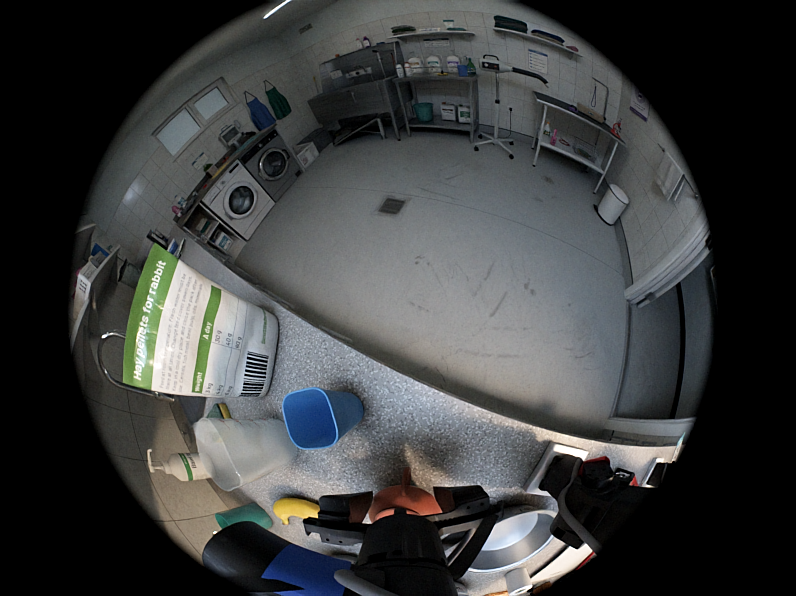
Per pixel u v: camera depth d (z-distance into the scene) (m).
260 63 0.877
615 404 0.649
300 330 0.321
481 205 1.427
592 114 0.556
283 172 1.980
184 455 0.190
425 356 1.135
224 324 0.218
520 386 0.939
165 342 0.129
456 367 1.072
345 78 1.628
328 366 0.288
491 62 0.702
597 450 0.134
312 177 2.171
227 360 0.213
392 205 1.623
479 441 0.205
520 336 1.039
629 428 0.382
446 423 0.225
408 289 1.307
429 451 0.215
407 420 0.237
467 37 0.609
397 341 1.203
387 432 0.236
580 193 1.261
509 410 0.907
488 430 0.208
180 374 0.142
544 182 1.391
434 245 1.382
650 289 0.567
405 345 1.184
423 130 2.105
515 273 1.176
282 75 1.333
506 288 1.159
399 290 1.319
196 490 0.167
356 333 1.280
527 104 1.168
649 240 0.537
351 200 1.770
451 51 0.905
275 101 1.584
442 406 0.235
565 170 1.401
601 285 0.965
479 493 0.107
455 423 0.222
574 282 1.042
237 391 0.224
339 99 1.598
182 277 0.159
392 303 1.297
